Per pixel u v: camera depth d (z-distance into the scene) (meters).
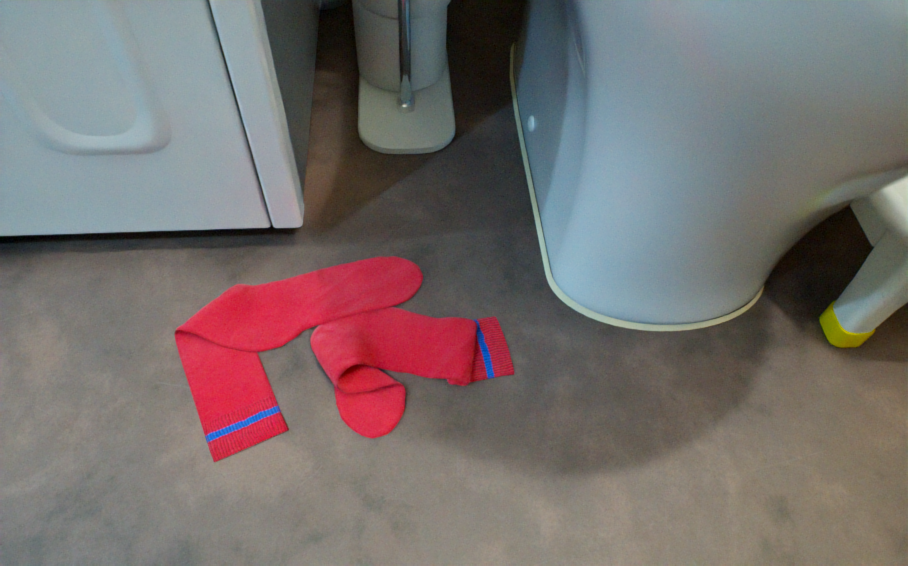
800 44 0.240
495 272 0.628
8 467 0.496
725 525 0.493
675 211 0.439
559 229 0.592
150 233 0.638
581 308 0.602
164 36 0.438
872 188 0.361
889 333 0.605
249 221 0.598
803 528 0.494
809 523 0.497
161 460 0.505
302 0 0.671
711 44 0.267
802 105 0.270
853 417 0.552
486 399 0.548
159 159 0.528
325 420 0.531
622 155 0.428
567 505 0.498
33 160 0.518
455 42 0.848
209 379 0.545
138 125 0.497
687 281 0.533
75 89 0.467
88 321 0.576
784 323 0.607
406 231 0.654
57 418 0.521
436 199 0.681
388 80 0.755
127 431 0.518
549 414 0.542
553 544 0.480
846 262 0.655
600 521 0.492
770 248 0.490
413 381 0.555
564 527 0.488
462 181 0.698
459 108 0.770
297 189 0.585
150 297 0.594
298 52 0.631
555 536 0.484
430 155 0.720
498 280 0.622
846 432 0.543
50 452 0.505
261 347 0.565
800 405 0.557
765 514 0.500
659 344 0.587
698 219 0.437
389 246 0.641
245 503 0.488
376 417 0.532
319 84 0.785
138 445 0.511
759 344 0.592
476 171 0.708
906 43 0.221
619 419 0.542
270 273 0.616
